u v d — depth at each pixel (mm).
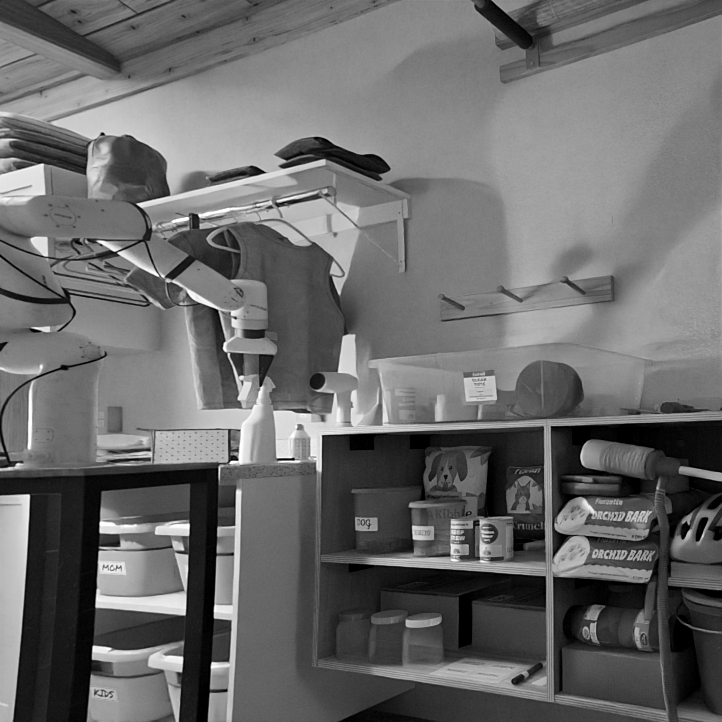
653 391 1901
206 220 2287
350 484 1929
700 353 1842
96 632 2206
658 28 1904
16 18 2717
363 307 2402
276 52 2607
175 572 2324
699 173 1860
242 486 1777
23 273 1404
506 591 1987
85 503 1323
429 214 2280
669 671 1369
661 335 1895
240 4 2620
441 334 2247
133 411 2944
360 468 1959
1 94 3305
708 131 1852
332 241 2474
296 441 2196
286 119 2583
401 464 2087
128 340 2787
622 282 1955
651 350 1908
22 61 3071
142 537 2017
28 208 1371
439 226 2261
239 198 2311
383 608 1980
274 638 1841
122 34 2842
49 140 2841
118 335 2760
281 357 2099
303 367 2110
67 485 1322
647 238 1923
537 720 2035
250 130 2668
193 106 2810
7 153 2773
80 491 1320
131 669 2002
